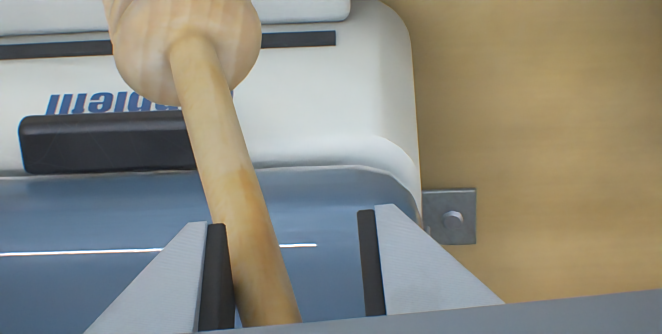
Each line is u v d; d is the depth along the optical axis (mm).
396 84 531
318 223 467
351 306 475
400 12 582
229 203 196
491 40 587
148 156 481
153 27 225
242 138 209
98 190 479
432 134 608
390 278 164
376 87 522
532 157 612
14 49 552
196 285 168
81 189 480
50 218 473
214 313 165
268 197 472
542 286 642
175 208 472
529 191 619
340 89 519
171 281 169
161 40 226
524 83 595
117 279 472
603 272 638
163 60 228
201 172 205
